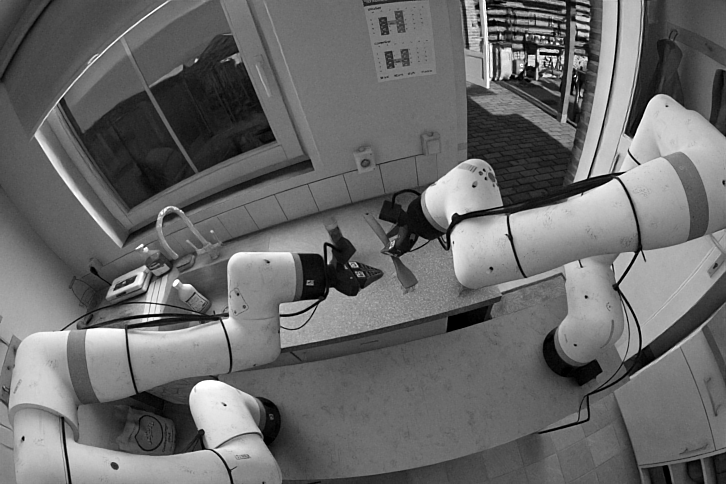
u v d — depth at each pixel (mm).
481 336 708
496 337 694
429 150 966
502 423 545
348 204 1153
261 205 1085
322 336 775
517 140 2893
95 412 963
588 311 448
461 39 688
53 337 208
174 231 1093
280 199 1081
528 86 4240
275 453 598
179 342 371
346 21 621
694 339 490
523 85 4301
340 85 782
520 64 4391
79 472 122
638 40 488
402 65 752
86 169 794
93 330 274
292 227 1136
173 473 252
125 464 196
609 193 259
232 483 318
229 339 429
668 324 760
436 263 860
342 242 562
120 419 1094
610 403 1035
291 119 945
